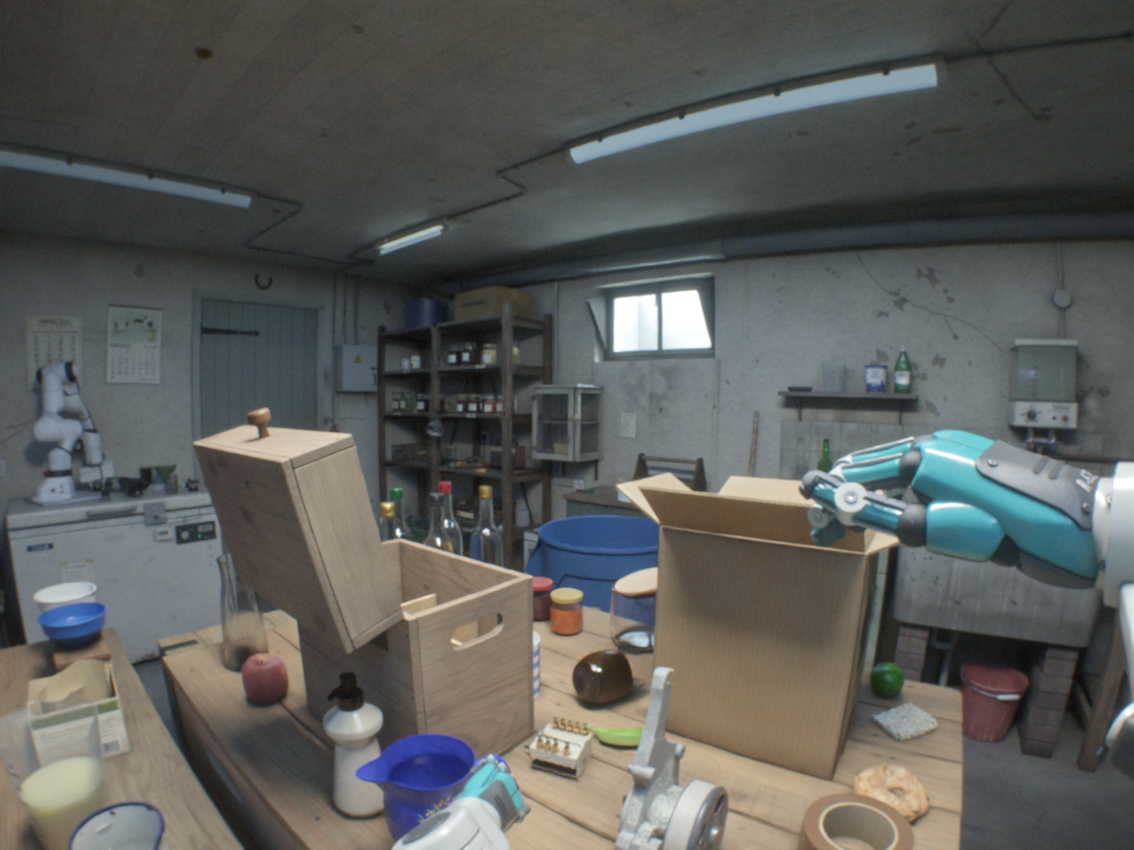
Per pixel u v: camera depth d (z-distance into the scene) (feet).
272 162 6.046
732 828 1.699
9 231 6.662
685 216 8.625
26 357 7.140
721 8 3.489
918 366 7.425
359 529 1.603
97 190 5.963
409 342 13.759
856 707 2.326
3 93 3.439
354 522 1.588
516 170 6.872
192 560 8.012
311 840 1.564
